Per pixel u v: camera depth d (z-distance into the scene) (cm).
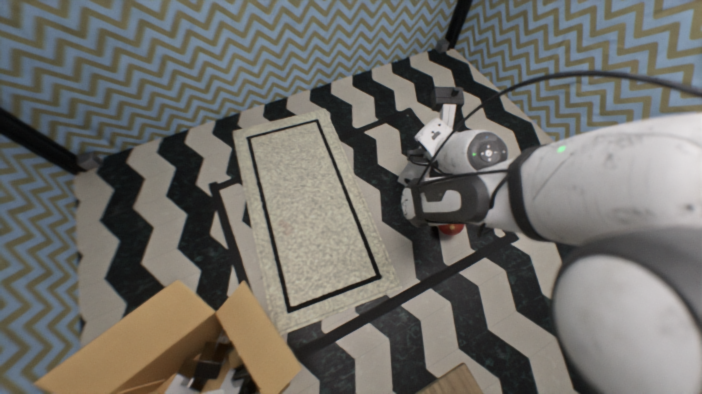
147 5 58.8
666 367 9.8
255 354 43.6
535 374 58.2
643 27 59.9
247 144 85.7
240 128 89.3
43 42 56.0
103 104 70.9
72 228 70.9
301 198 76.9
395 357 59.3
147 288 65.2
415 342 60.7
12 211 57.7
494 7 88.7
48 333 54.1
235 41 73.1
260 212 74.7
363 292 65.2
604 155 18.7
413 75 103.0
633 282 11.2
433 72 104.0
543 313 64.0
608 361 11.5
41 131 69.4
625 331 10.9
